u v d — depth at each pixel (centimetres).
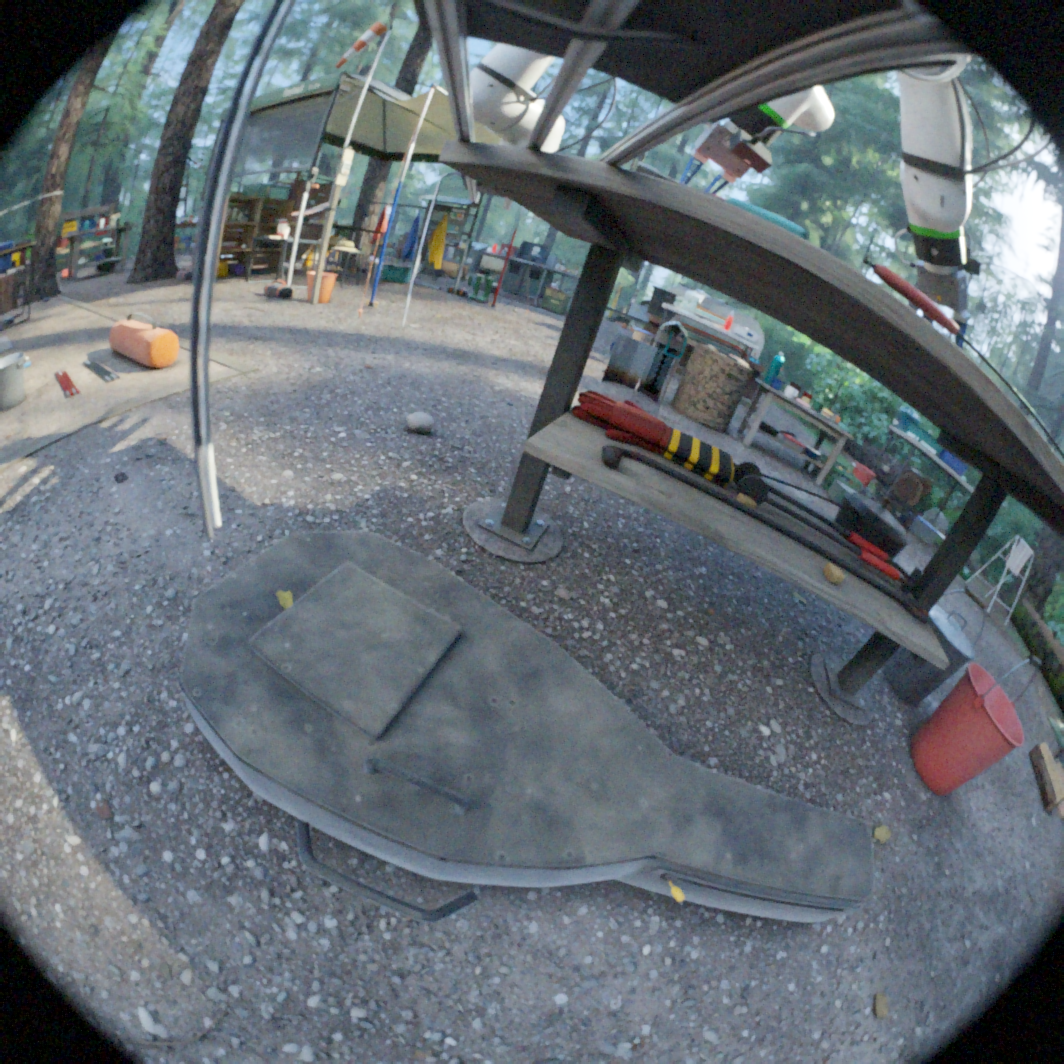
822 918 35.8
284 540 59.4
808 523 72.3
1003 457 45.0
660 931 38.7
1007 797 61.7
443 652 52.0
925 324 31.9
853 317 42.3
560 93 22.9
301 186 787.7
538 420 87.9
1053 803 50.0
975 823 54.3
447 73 21.1
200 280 16.1
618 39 12.3
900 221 952.0
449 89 24.6
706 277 77.5
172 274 316.2
